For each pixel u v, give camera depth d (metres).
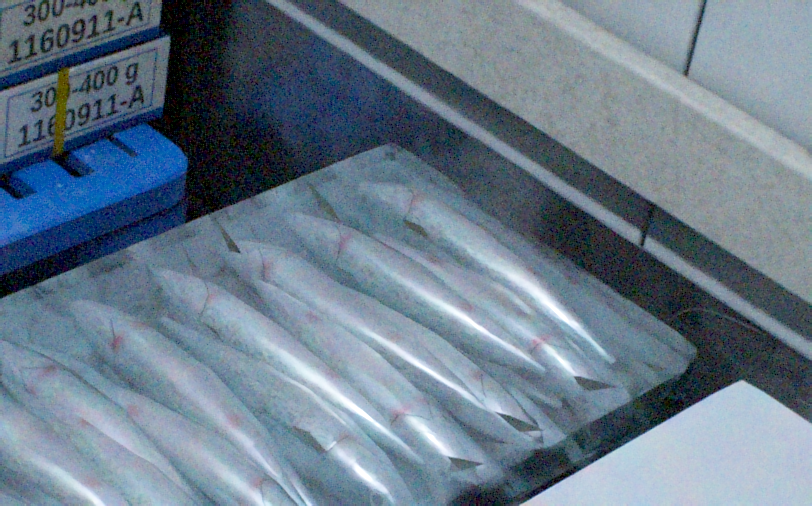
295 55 2.113
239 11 2.148
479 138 1.982
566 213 1.933
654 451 1.613
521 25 1.857
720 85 1.774
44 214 2.061
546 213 1.950
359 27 2.043
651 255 1.880
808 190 1.705
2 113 2.057
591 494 1.565
